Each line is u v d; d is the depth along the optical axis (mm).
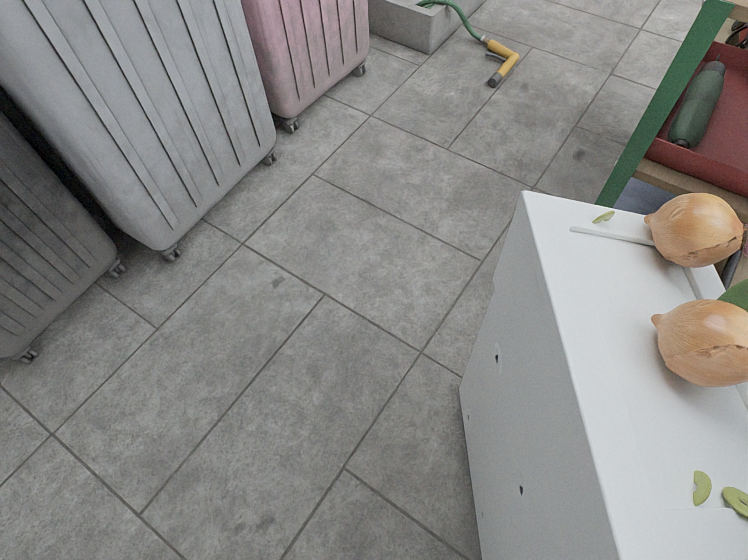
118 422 1036
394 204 1332
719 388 457
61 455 1004
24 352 1075
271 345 1120
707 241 467
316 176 1397
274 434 1013
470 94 1564
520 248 525
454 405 1034
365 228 1291
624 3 1810
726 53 921
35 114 854
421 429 1009
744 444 431
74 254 1060
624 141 1432
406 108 1538
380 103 1555
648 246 538
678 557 344
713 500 389
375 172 1397
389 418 1023
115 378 1089
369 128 1495
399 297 1177
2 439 1025
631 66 1614
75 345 1135
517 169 1386
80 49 792
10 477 985
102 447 1010
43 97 787
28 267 974
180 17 922
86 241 1072
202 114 1079
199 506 945
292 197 1356
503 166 1394
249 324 1150
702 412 434
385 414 1028
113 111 892
